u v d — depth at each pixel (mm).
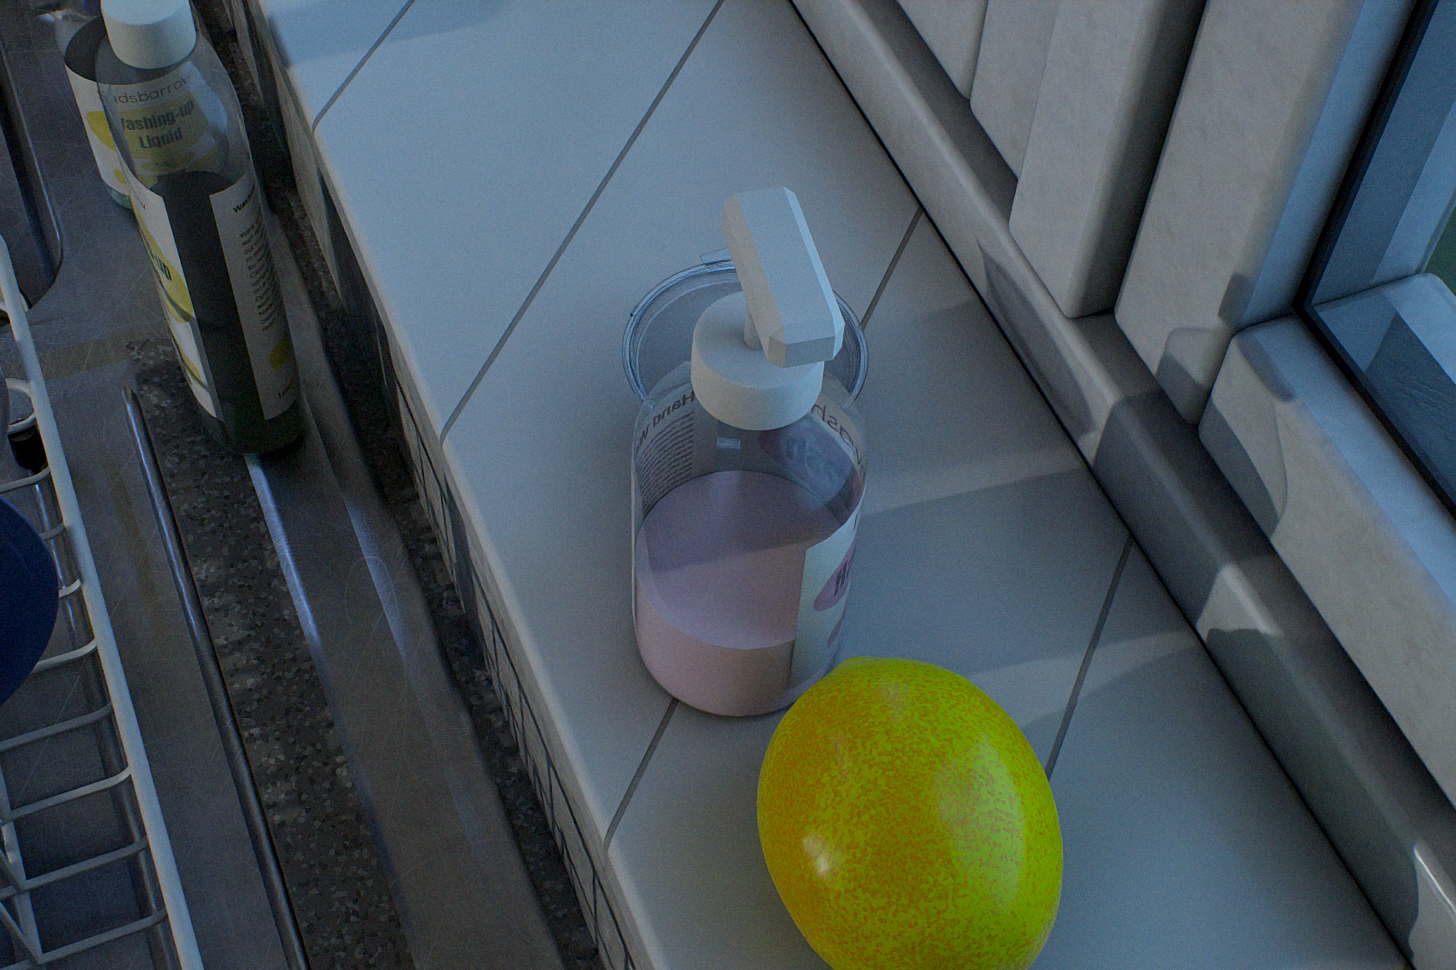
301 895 730
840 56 721
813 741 489
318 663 787
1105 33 537
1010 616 587
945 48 664
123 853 714
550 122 704
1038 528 607
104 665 656
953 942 467
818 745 487
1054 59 568
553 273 661
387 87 711
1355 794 530
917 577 594
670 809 544
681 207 682
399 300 651
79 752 765
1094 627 586
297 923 727
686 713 563
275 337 795
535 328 646
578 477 611
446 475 628
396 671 785
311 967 717
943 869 465
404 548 821
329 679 782
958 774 476
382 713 774
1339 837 545
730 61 727
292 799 753
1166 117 549
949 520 607
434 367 634
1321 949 528
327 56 719
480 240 668
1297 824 550
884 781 473
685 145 700
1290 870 541
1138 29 520
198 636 795
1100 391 602
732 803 546
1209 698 573
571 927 726
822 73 725
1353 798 531
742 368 466
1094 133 559
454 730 769
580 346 642
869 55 695
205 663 788
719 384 466
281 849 740
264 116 972
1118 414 596
